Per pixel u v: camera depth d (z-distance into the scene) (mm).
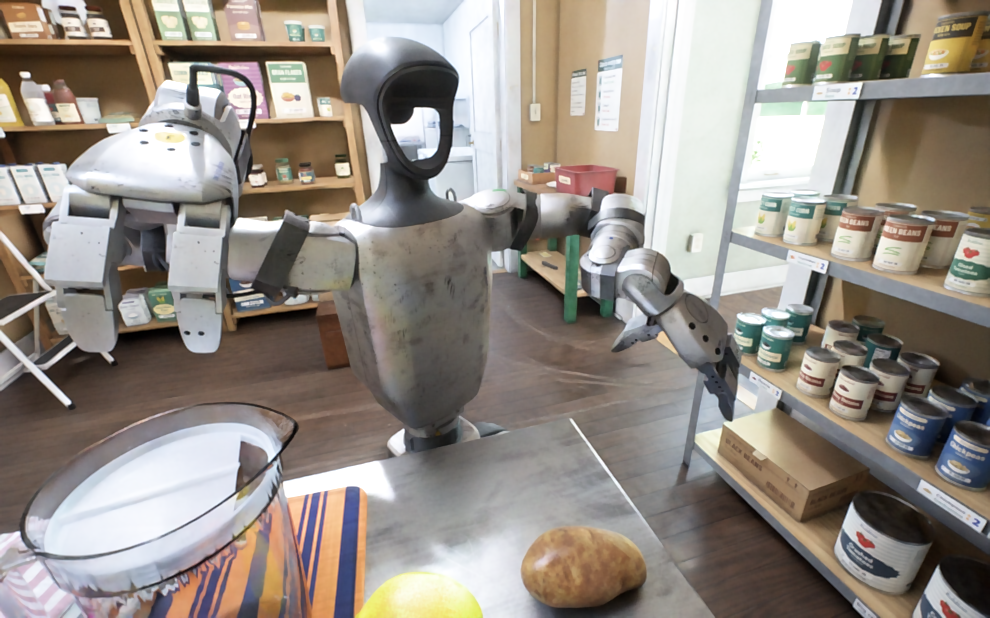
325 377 2299
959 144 1133
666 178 2405
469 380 643
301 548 418
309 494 478
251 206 2991
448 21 6324
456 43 6051
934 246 949
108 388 2266
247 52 2560
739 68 2564
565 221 631
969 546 1192
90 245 252
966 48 795
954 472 885
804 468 1305
